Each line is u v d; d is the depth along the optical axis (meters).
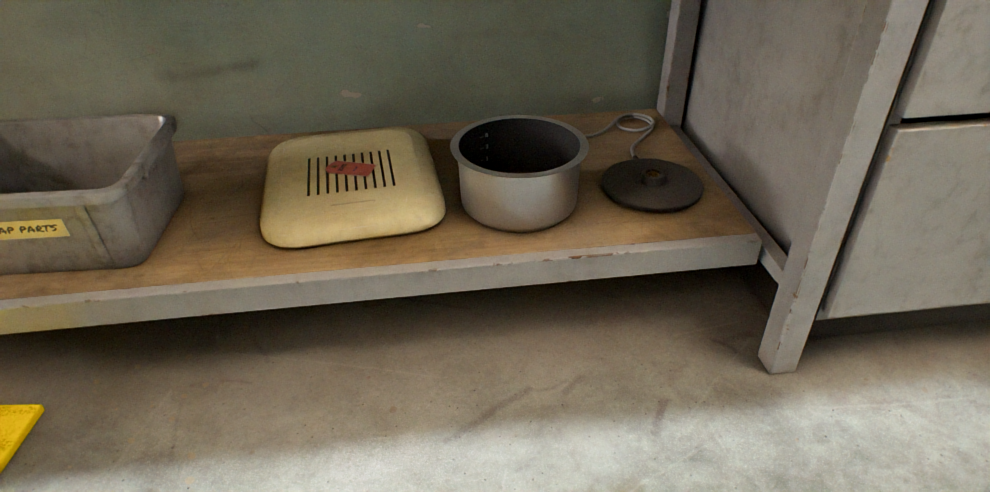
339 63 1.205
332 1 1.141
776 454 0.835
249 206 1.018
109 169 1.023
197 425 0.882
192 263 0.899
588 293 1.098
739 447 0.844
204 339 1.018
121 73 1.164
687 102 1.269
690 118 1.262
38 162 1.008
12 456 0.845
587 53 1.257
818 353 0.979
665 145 1.169
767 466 0.820
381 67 1.220
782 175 0.956
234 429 0.876
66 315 0.845
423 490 0.798
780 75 0.938
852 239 0.814
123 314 0.856
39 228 0.837
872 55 0.675
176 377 0.954
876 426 0.869
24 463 0.836
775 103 0.958
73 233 0.847
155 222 0.931
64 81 1.159
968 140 0.740
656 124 1.240
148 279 0.871
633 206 0.985
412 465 0.827
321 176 1.013
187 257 0.911
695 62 1.218
